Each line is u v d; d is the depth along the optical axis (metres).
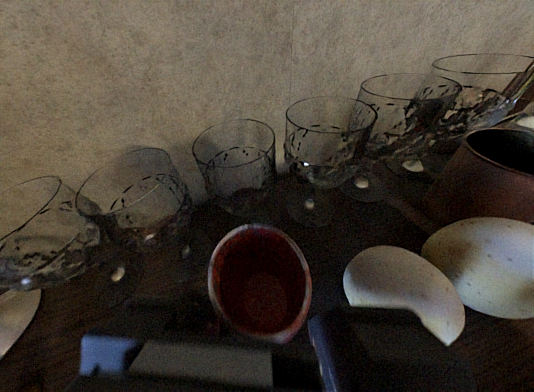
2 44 0.150
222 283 0.165
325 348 0.091
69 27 0.155
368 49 0.250
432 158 0.302
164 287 0.222
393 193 0.265
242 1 0.178
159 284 0.226
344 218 0.249
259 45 0.207
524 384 0.130
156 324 0.067
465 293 0.146
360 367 0.057
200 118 0.239
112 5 0.154
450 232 0.153
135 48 0.176
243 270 0.204
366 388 0.055
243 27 0.192
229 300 0.174
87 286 0.240
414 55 0.278
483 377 0.135
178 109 0.223
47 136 0.199
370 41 0.243
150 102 0.209
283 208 0.279
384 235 0.223
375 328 0.060
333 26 0.218
